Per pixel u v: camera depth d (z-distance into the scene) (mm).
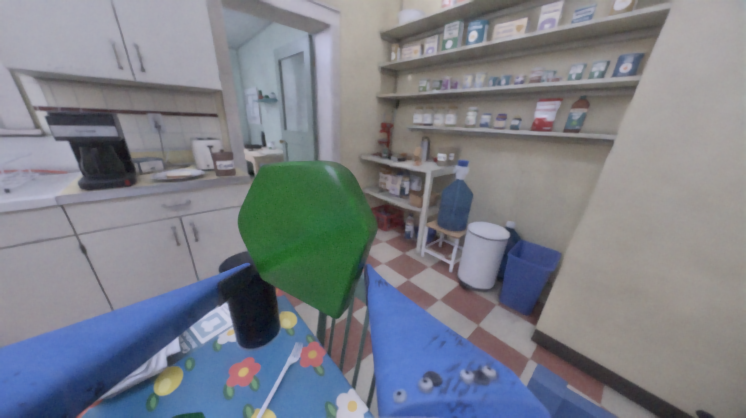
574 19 1414
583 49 1543
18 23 948
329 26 2064
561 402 286
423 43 2378
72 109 1294
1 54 945
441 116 2162
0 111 1148
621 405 1136
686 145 878
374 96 2609
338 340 1411
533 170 1900
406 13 2162
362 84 2461
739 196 818
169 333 93
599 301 1171
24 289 1001
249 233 159
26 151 1227
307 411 413
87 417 393
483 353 69
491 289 1893
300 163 133
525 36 1525
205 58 1350
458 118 2273
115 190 1071
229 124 1786
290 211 142
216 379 458
